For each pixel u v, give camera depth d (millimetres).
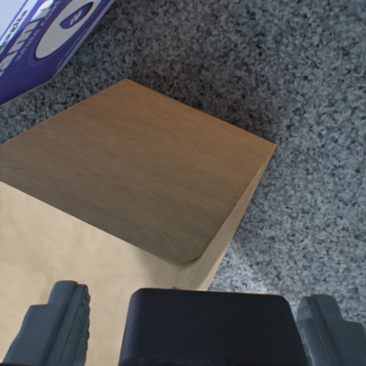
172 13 539
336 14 505
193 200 416
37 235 375
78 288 235
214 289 602
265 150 528
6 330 409
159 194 409
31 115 600
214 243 407
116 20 553
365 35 504
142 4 543
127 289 365
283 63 527
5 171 373
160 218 384
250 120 548
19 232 384
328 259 565
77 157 415
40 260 388
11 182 365
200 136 509
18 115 604
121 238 354
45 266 387
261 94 539
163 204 400
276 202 563
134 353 124
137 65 560
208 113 556
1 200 373
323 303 233
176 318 138
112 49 561
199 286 495
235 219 500
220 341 130
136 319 137
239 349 127
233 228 550
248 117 548
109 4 531
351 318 575
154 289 152
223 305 146
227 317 140
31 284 393
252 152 515
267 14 519
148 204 394
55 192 372
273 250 576
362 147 530
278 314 143
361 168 535
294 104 534
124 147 449
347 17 503
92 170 407
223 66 541
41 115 597
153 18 544
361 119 523
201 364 122
